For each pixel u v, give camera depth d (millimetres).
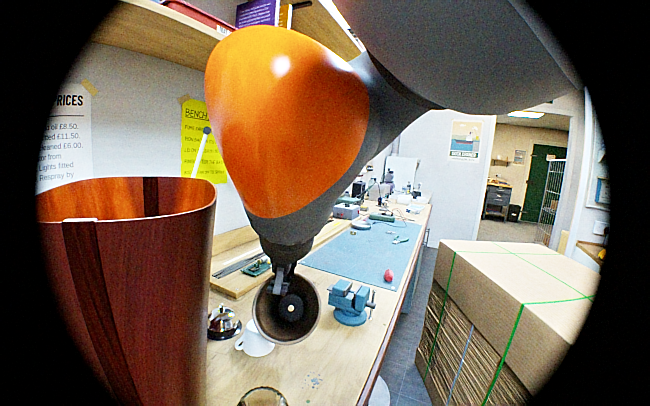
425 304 2185
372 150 215
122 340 187
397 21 57
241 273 744
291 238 257
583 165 1476
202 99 771
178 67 676
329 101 150
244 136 151
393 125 221
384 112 215
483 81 62
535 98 67
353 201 1646
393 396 1255
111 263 172
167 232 194
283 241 263
